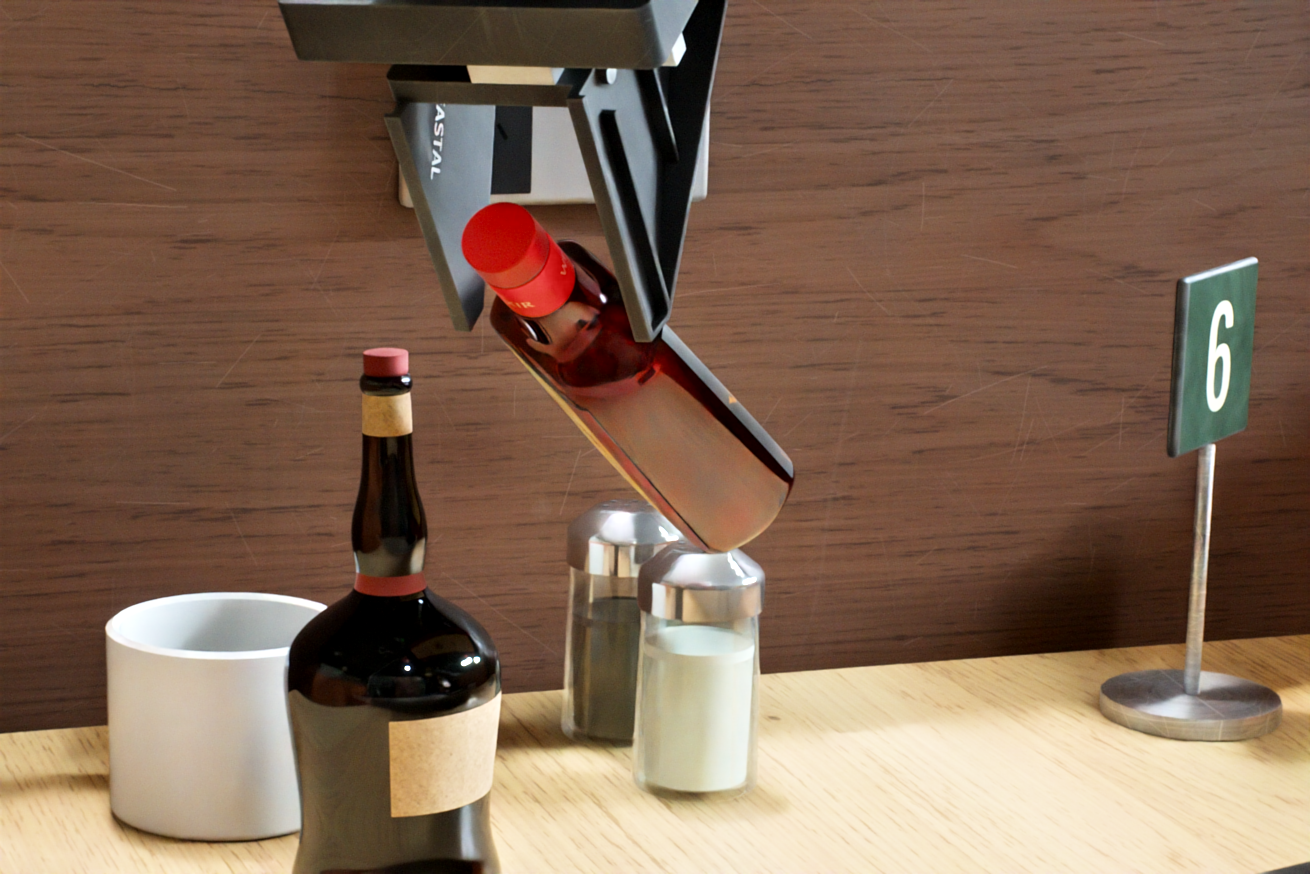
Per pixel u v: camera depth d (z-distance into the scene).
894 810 1.040
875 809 1.040
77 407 1.125
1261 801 1.061
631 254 0.828
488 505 1.185
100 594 1.141
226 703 0.980
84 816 1.013
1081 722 1.142
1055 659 1.222
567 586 1.203
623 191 0.820
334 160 1.138
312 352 1.150
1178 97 1.250
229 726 0.981
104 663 1.147
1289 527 1.308
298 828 0.999
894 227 1.219
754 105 1.189
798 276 1.210
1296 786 1.078
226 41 1.116
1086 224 1.247
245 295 1.137
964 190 1.226
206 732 0.981
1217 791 1.070
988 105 1.222
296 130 1.131
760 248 1.202
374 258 1.151
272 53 1.123
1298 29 1.262
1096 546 1.278
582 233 1.176
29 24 1.092
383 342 1.158
